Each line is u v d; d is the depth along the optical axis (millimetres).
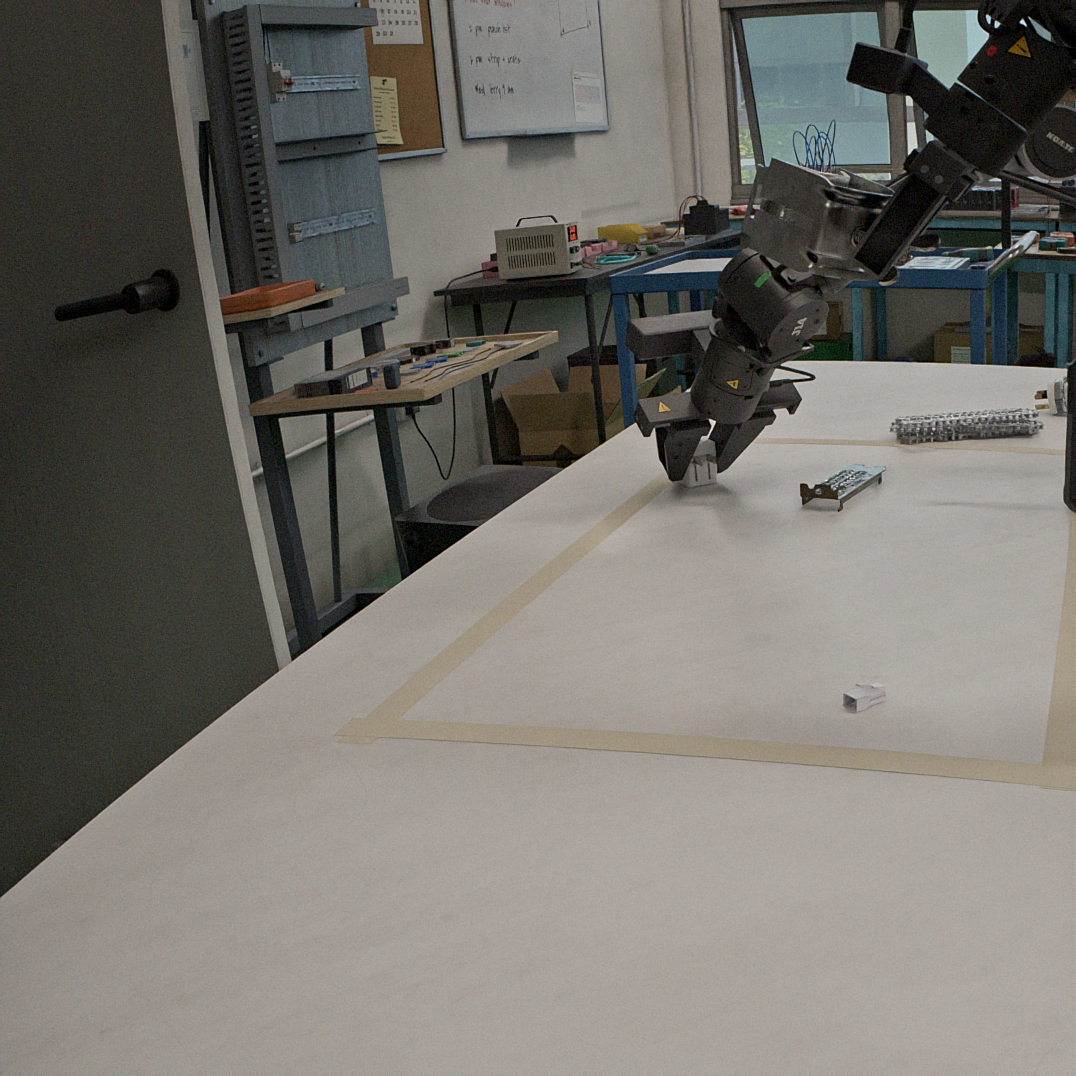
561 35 3968
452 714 737
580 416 3892
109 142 856
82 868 622
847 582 880
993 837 587
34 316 999
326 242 2455
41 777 1397
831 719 697
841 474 1089
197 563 1086
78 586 1178
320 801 659
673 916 549
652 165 5029
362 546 3466
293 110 2226
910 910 542
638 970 519
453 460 3734
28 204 925
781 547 953
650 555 956
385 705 755
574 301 4531
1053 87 637
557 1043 484
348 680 795
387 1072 475
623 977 515
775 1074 462
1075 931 523
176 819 657
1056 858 569
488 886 578
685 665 772
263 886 593
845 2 4669
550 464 4037
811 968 513
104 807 1368
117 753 1300
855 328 4964
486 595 907
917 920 536
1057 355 4808
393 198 3253
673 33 4869
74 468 1087
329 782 677
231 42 1964
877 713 701
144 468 1048
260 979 530
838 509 1022
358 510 3414
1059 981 496
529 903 564
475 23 3407
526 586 916
